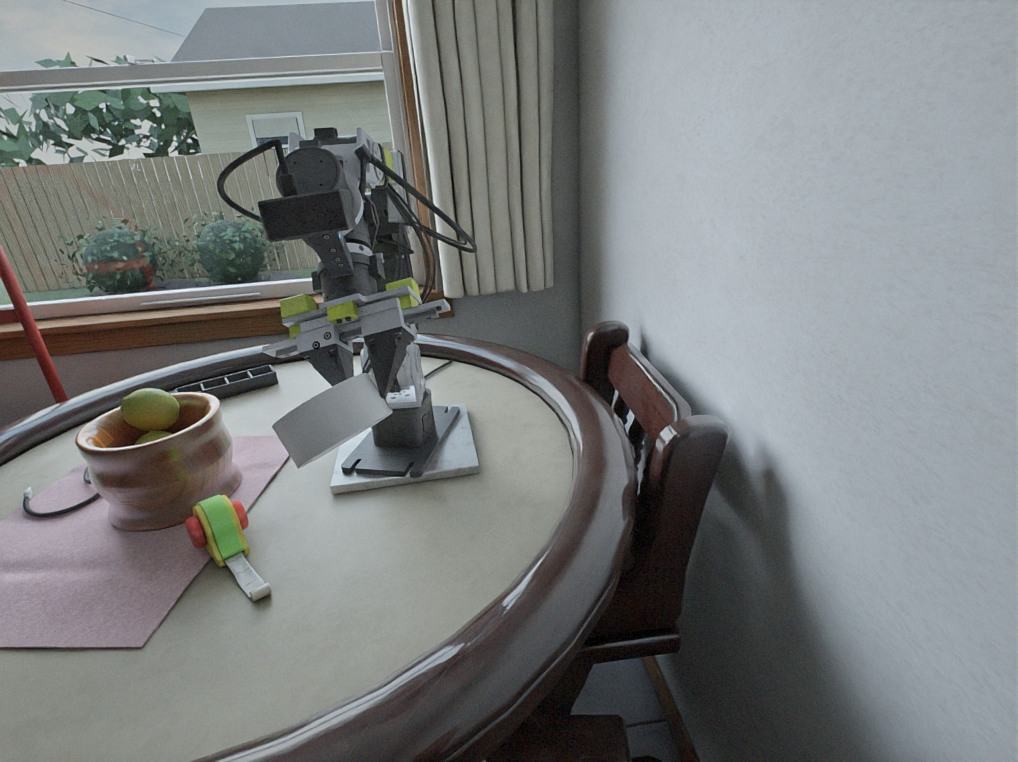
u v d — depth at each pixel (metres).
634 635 0.854
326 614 0.589
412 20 1.210
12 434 0.967
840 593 0.589
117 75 1.314
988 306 0.393
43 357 1.276
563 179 1.497
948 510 0.444
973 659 0.436
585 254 1.515
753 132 0.658
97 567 0.675
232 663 0.539
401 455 0.833
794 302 0.614
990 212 0.384
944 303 0.427
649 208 1.013
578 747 0.703
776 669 0.739
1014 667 0.402
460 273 1.443
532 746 0.708
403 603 0.597
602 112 1.229
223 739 0.470
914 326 0.458
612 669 1.333
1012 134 0.364
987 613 0.419
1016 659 0.400
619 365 1.055
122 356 1.535
